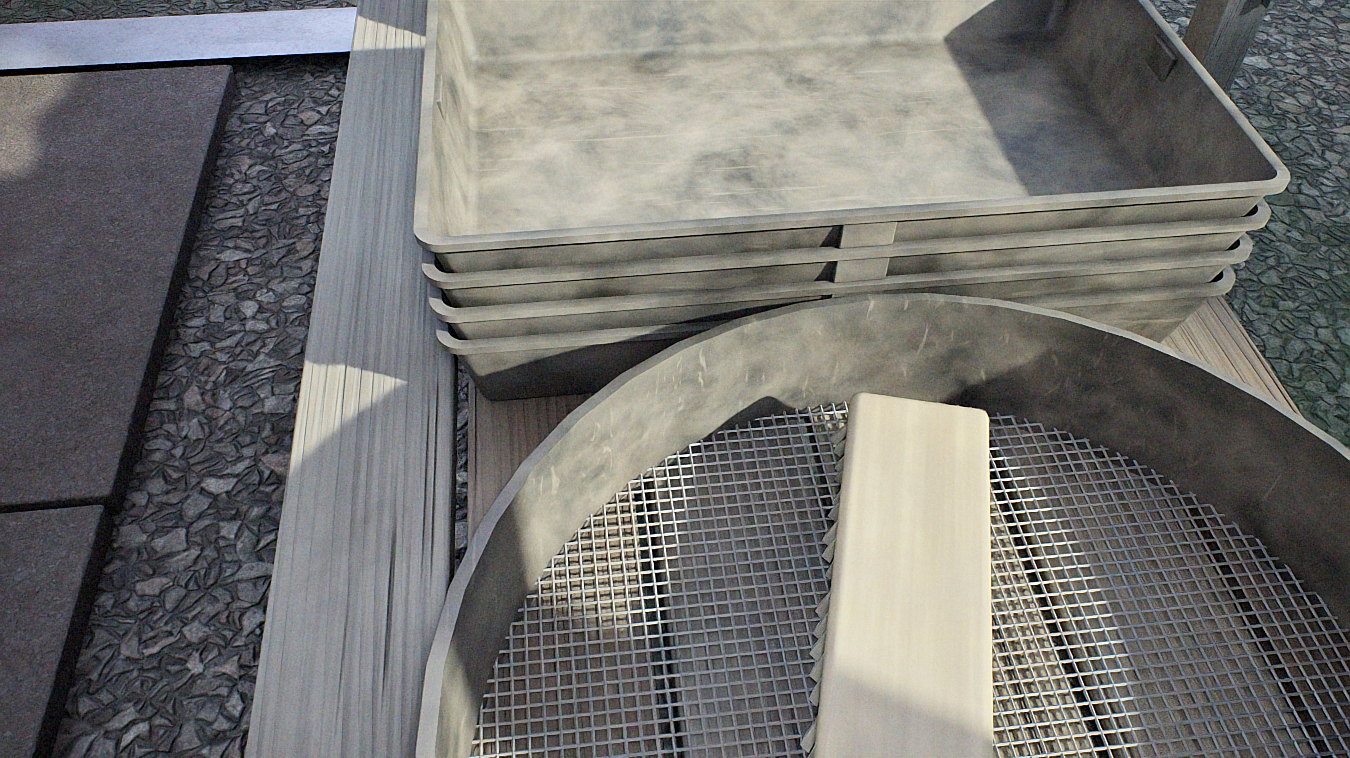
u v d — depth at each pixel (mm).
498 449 506
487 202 532
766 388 496
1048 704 424
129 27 1254
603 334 481
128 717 717
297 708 419
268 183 1102
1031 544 477
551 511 436
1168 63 540
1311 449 426
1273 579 464
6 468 824
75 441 843
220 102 1158
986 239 467
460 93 566
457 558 804
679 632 433
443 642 357
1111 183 550
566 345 481
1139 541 476
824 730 366
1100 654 430
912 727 366
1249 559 471
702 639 441
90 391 878
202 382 918
